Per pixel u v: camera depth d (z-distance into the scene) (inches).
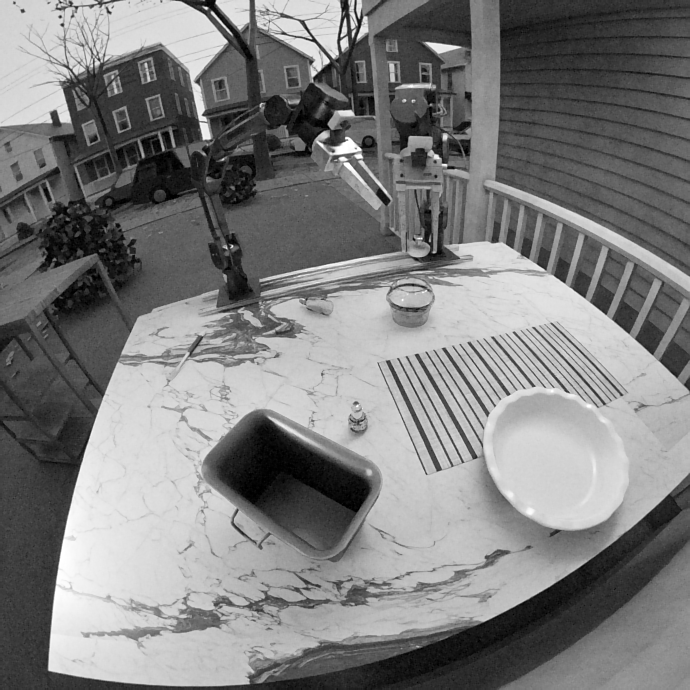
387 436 21.17
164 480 19.49
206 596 13.64
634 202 57.32
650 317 62.51
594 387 21.76
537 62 64.49
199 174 25.73
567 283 48.30
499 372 24.39
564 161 75.21
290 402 24.28
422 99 14.61
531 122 80.15
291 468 18.44
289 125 19.82
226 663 10.85
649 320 62.97
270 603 13.48
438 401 22.90
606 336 26.34
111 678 9.10
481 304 32.03
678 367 55.80
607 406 20.20
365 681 27.61
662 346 31.49
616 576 25.07
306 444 15.52
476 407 22.06
